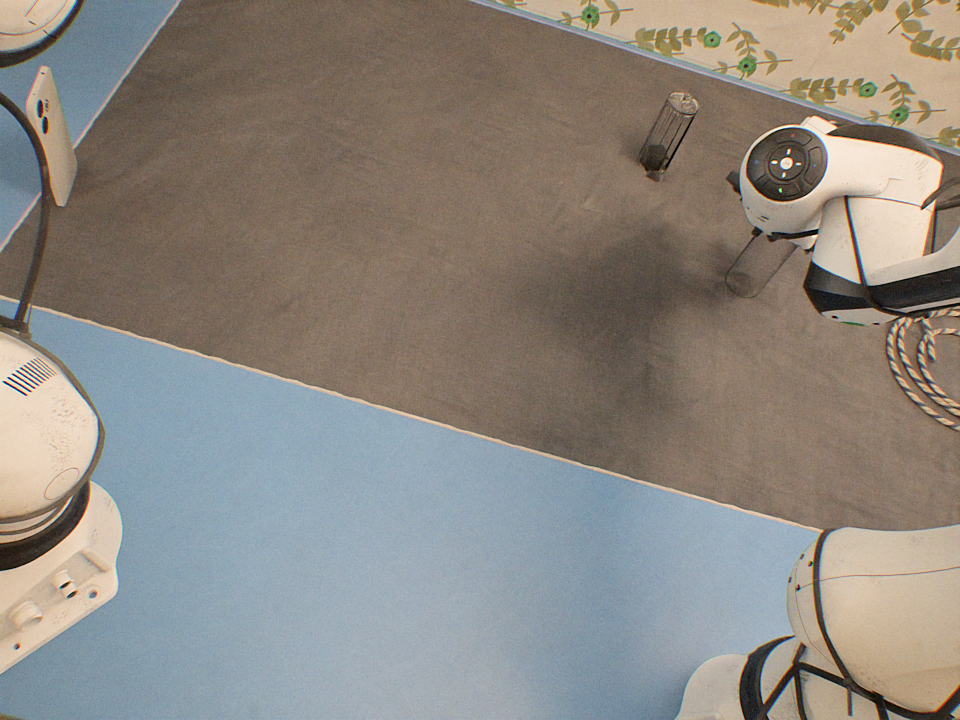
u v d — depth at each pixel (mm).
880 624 545
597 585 920
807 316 1211
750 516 1009
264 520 882
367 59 1317
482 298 1104
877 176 730
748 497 1022
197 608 820
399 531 907
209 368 966
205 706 775
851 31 1386
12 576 712
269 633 822
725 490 1020
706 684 848
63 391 528
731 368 1127
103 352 949
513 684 844
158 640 797
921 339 1228
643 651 890
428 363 1031
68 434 517
